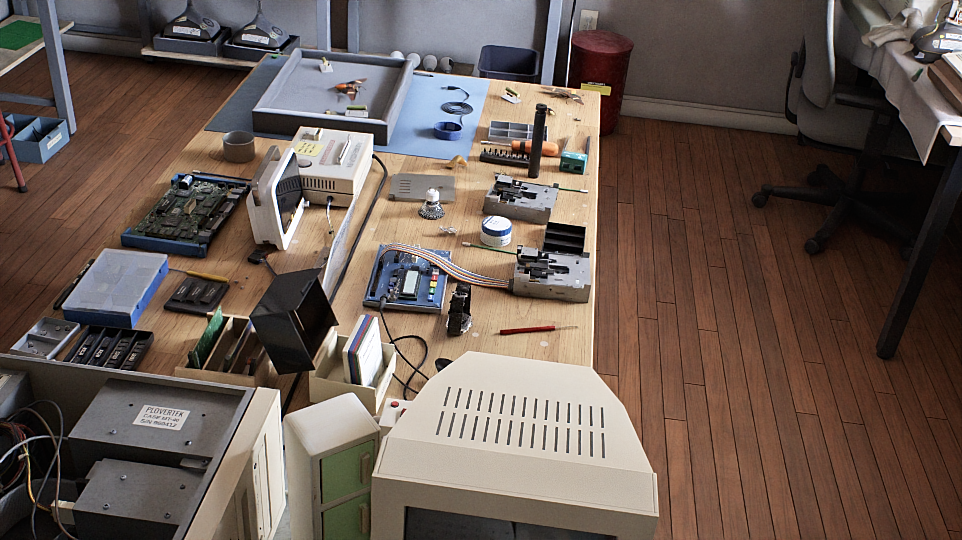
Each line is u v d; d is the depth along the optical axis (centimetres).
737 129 409.4
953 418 259.4
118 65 416.3
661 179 364.8
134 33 413.6
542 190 184.7
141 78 406.6
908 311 269.0
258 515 101.1
